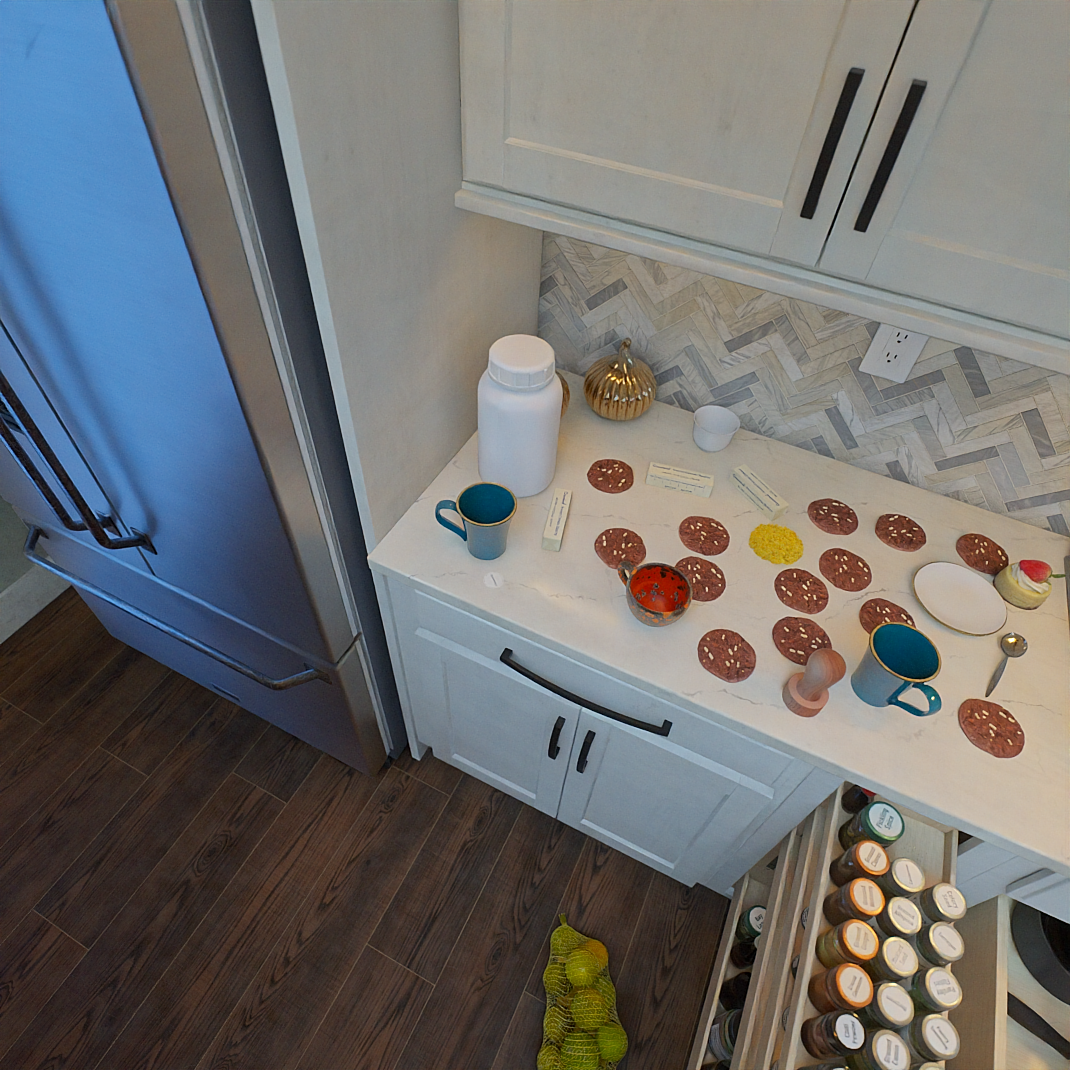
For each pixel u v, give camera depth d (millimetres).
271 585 1113
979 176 676
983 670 1015
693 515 1200
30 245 757
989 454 1177
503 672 1211
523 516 1176
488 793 1756
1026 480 1178
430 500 1190
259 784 1738
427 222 909
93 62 540
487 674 1236
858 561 1136
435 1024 1421
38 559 1433
